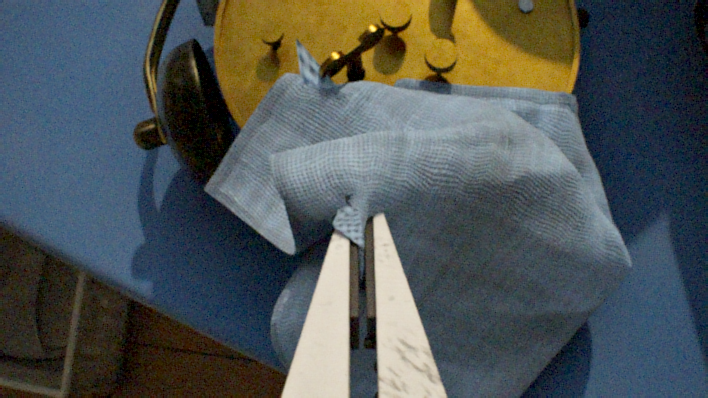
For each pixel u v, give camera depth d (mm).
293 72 235
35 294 1143
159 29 259
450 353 229
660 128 272
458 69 231
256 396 1119
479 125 196
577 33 229
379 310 159
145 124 248
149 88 251
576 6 288
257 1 243
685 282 256
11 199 283
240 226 273
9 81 298
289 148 222
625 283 258
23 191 284
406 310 159
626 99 276
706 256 258
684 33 282
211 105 250
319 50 236
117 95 292
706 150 269
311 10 240
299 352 150
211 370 1135
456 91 227
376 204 183
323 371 146
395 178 184
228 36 240
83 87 294
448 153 188
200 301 267
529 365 234
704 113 273
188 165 237
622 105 276
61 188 283
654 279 257
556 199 207
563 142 222
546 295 221
